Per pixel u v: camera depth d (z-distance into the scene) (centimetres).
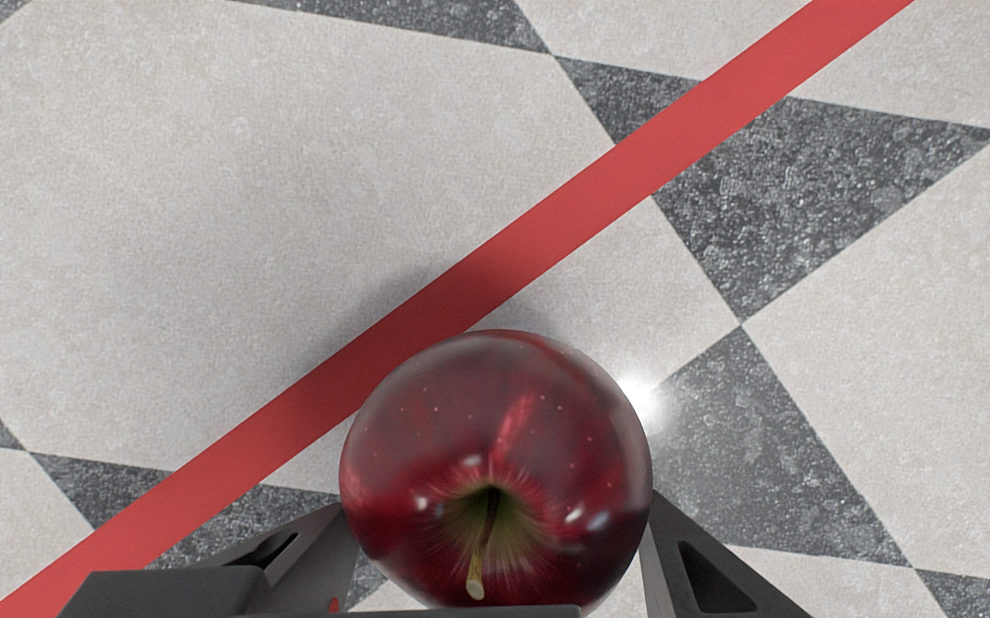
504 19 18.0
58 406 18.7
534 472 10.0
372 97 18.1
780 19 18.3
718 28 18.2
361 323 18.7
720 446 19.4
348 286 18.6
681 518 12.6
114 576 9.1
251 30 17.9
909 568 20.0
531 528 10.6
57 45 17.7
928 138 18.7
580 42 18.2
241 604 8.6
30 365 18.6
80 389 18.7
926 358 19.4
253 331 18.7
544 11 18.1
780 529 19.8
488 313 18.8
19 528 19.0
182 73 17.9
